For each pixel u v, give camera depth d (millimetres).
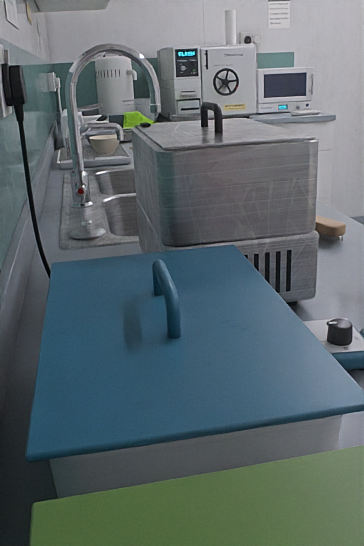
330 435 316
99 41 3348
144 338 389
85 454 283
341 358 542
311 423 301
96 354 370
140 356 365
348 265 838
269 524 226
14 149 961
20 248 795
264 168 620
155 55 3440
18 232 849
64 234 1060
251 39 3483
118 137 1581
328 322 606
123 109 3039
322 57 3646
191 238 632
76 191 1200
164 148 598
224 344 375
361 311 685
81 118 2252
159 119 3355
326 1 3522
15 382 566
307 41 3590
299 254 666
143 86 3488
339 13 3565
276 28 3520
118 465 295
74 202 1267
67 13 3258
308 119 3116
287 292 681
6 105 650
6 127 881
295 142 617
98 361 361
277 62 3597
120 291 473
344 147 3899
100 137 1903
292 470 256
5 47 977
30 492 414
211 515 232
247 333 389
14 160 944
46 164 1618
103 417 303
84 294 471
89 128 1554
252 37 3480
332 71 3692
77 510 238
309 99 3365
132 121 2720
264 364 348
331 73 3695
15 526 383
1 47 656
